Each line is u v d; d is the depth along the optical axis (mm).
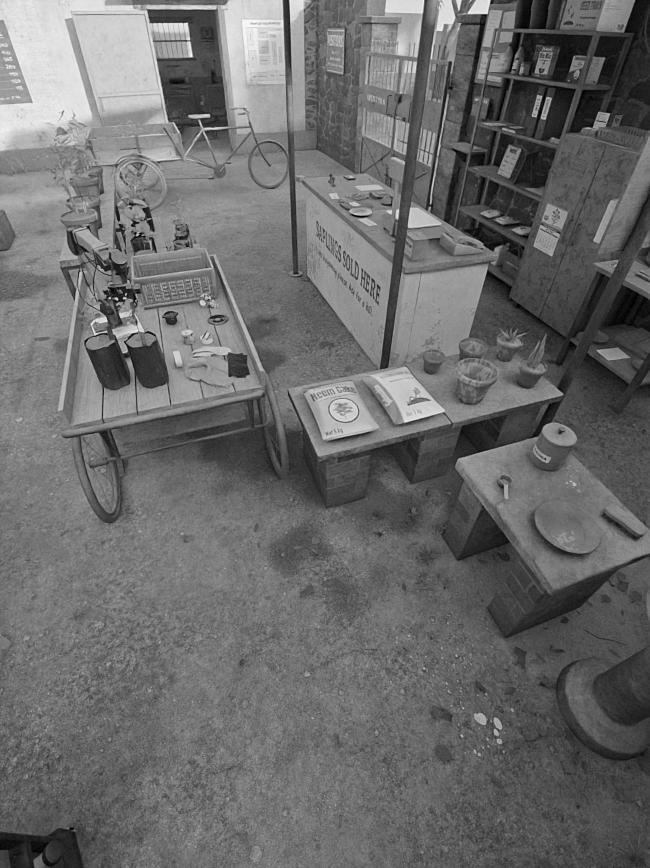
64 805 1366
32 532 2111
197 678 1652
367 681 1652
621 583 1939
